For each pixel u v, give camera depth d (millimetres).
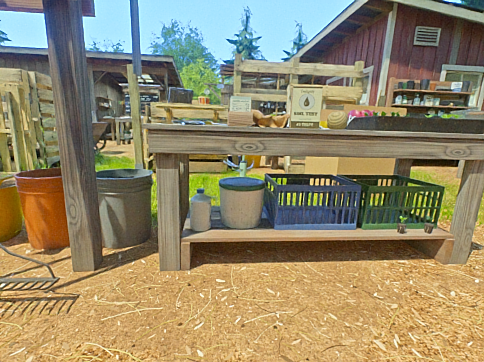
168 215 998
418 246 1306
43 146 3127
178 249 1032
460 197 1127
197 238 1039
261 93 3520
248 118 996
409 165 1508
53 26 837
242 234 1088
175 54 26889
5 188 1206
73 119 902
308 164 2589
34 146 3050
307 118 1013
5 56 8764
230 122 993
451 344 721
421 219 1302
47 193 1130
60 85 875
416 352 692
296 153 973
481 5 19174
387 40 4808
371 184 1458
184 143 926
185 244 1030
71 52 857
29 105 2959
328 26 6001
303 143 968
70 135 912
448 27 4862
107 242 1222
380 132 980
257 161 3900
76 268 1020
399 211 1451
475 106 5215
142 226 1271
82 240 998
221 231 1113
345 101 3545
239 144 945
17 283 790
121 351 667
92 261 1020
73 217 975
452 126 1041
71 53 858
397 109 2228
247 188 1093
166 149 924
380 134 982
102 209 1180
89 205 979
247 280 999
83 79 923
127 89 7942
